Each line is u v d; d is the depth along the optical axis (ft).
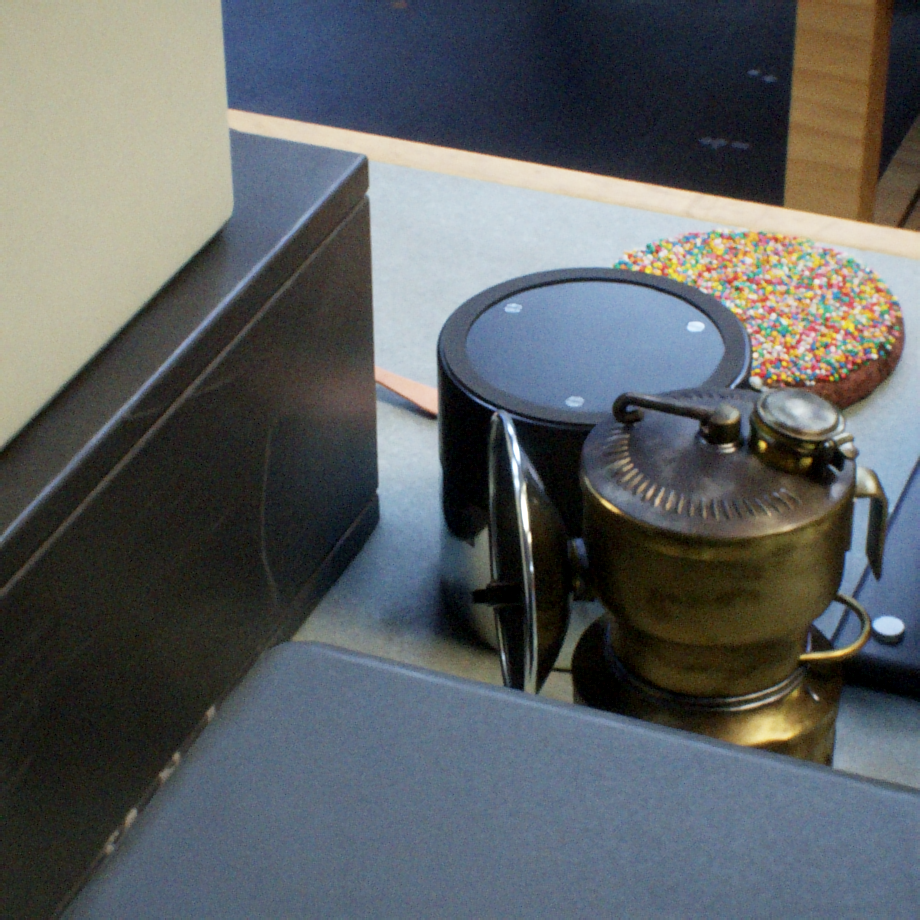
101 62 1.618
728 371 1.907
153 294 1.756
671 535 1.606
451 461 1.946
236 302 1.782
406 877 1.151
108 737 1.738
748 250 2.416
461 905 1.136
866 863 1.155
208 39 1.748
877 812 1.183
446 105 9.493
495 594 1.759
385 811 1.186
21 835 1.649
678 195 2.590
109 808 1.763
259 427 1.862
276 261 1.829
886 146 9.199
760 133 9.289
